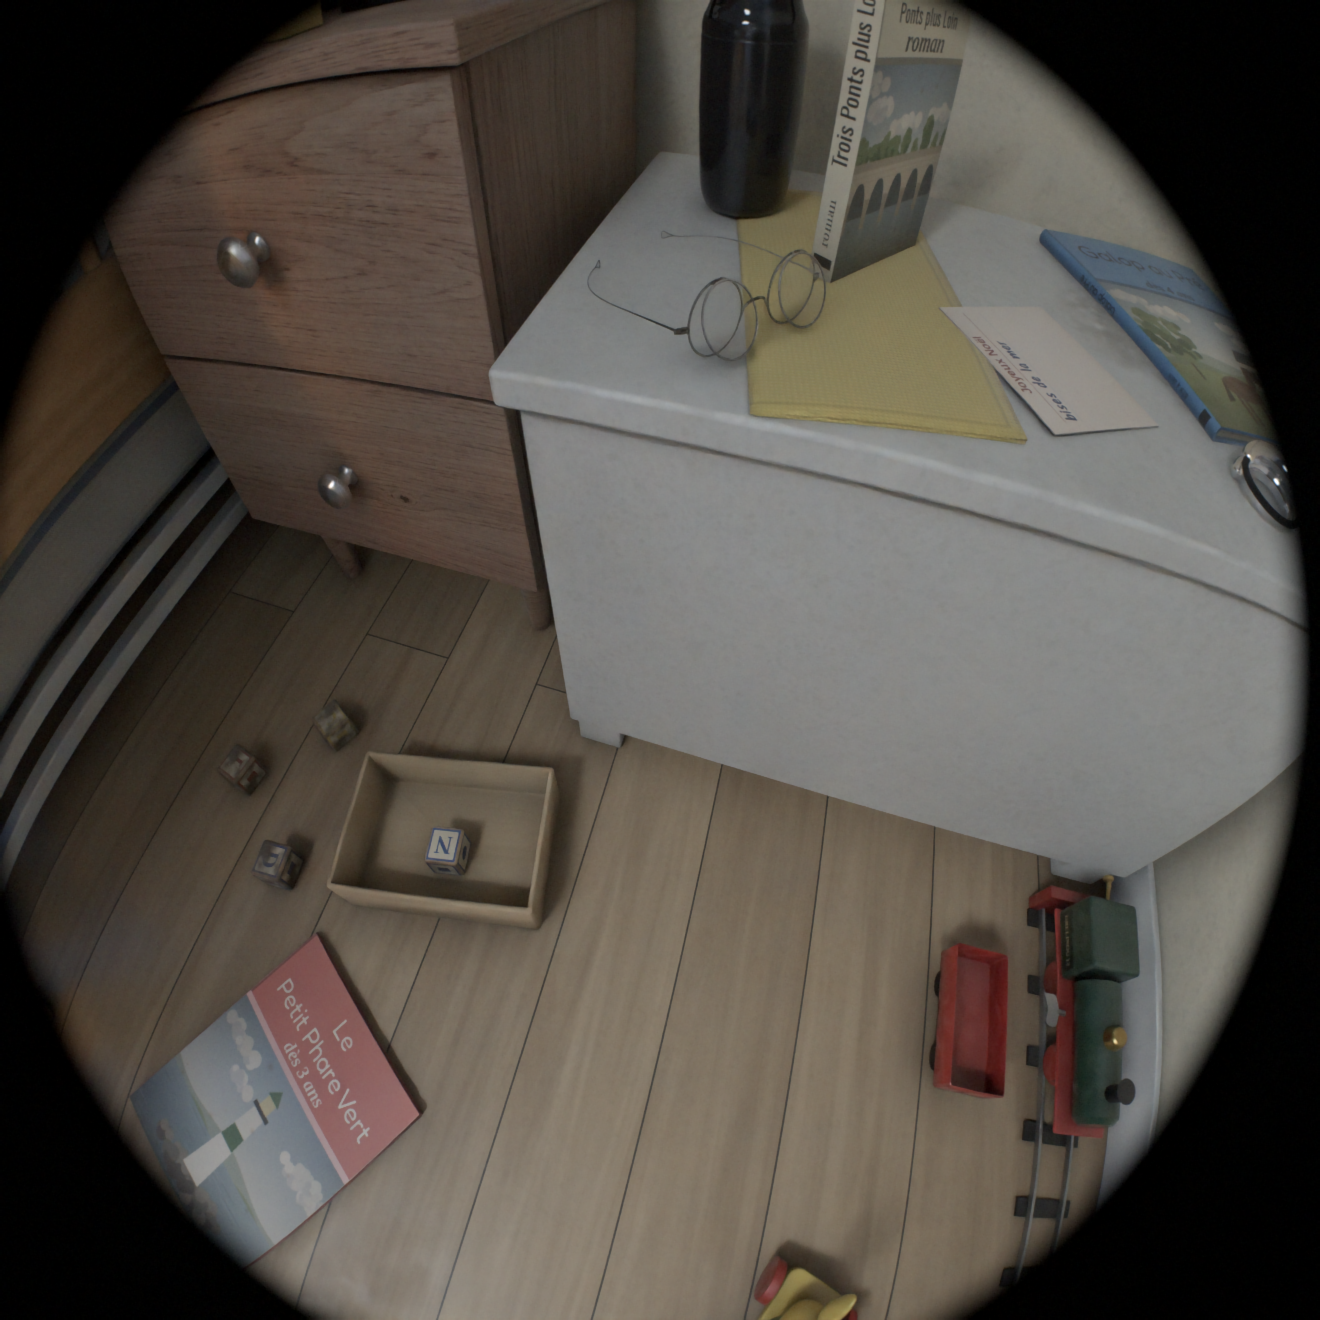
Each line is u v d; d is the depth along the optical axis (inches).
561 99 15.54
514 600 30.57
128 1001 20.11
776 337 13.09
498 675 28.18
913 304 14.08
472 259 13.98
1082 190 18.61
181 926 21.81
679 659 19.16
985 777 18.91
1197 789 15.94
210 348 18.56
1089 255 16.13
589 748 26.21
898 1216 17.26
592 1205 17.65
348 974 21.24
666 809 24.77
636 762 25.88
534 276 16.92
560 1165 18.25
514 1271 16.56
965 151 19.31
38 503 17.14
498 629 29.60
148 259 16.18
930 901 22.77
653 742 24.06
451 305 15.12
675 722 22.30
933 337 13.26
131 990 20.34
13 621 19.91
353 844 22.34
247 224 14.62
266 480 23.34
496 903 22.56
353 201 13.52
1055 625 13.43
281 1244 16.35
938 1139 18.44
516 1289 16.28
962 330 13.45
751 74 13.59
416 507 21.84
